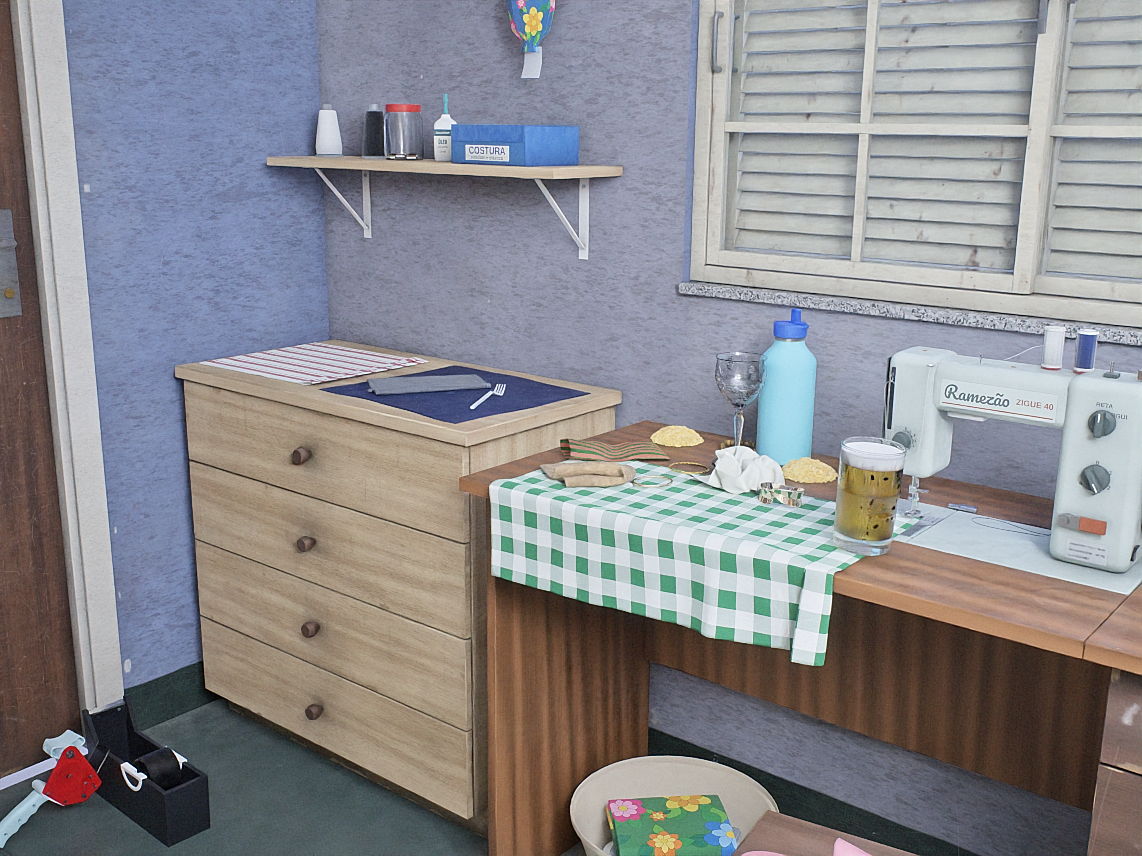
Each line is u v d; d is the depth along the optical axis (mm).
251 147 2592
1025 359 1816
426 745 2204
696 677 2332
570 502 1731
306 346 2705
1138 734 1309
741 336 2125
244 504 2431
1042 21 1714
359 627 2266
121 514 2491
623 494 1785
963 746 1912
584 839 1983
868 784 2130
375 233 2676
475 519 2050
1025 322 1791
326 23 2651
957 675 1895
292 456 2299
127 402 2460
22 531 2355
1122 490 1457
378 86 2585
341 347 2697
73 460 2379
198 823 2237
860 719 2023
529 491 1776
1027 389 1512
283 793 2379
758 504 1745
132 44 2342
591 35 2209
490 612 1934
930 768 2046
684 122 2118
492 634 1941
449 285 2560
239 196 2588
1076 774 1803
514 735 2020
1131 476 1449
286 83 2635
